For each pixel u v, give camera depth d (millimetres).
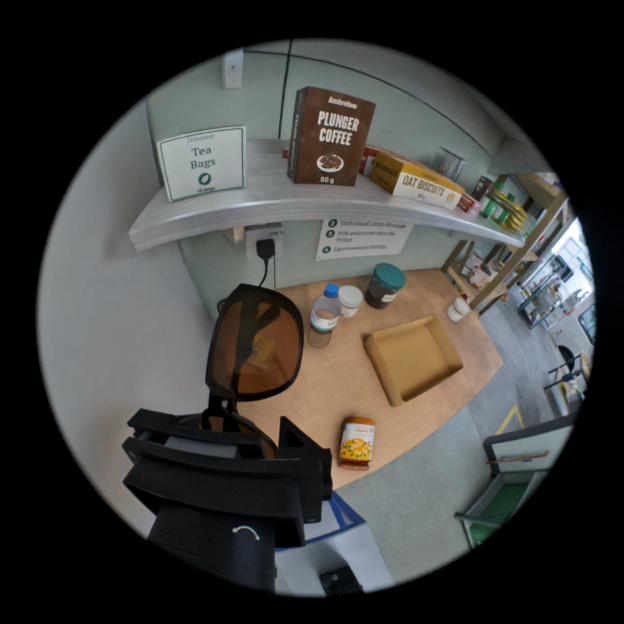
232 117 190
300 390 440
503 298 2450
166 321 234
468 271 774
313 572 230
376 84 179
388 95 200
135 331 148
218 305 539
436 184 190
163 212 113
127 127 80
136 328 151
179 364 248
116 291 120
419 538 671
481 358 572
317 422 402
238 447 76
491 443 1029
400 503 869
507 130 213
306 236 479
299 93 96
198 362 342
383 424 414
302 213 152
